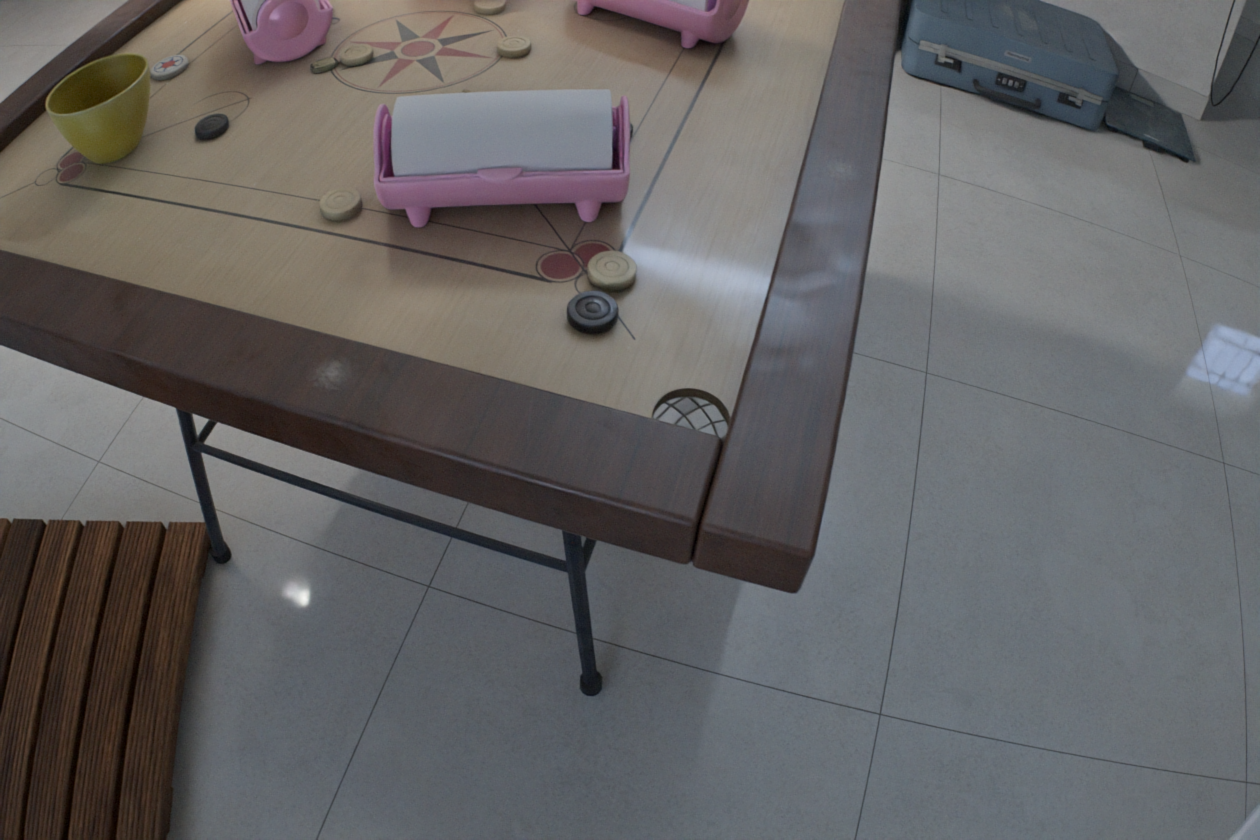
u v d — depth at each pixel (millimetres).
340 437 482
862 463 1303
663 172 658
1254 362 1514
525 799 976
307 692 1036
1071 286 1596
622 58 768
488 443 468
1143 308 1578
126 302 523
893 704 1069
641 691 1070
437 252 590
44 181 644
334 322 546
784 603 1155
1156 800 974
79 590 1044
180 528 1121
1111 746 1027
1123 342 1510
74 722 927
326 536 1178
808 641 1122
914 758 1024
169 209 616
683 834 959
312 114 698
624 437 475
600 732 1034
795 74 770
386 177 582
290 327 513
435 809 959
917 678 1092
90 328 507
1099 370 1459
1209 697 1067
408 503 1219
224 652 1057
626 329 553
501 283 574
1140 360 1484
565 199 597
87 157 644
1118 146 1972
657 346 546
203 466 1005
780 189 654
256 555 1150
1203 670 1095
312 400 480
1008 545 1224
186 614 1042
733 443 477
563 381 525
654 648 1108
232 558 1144
